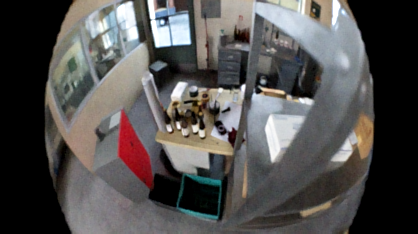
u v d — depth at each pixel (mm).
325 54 59
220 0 2158
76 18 585
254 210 213
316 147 72
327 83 60
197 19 2527
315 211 422
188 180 1235
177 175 1669
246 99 528
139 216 1251
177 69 3427
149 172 1548
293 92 2717
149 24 2628
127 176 992
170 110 1236
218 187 1228
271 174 164
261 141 393
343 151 247
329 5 1180
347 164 256
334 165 282
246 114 473
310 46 80
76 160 1583
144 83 726
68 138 878
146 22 2614
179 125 1013
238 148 780
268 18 200
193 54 3072
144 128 2227
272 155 343
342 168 259
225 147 955
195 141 999
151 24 2628
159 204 1208
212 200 1092
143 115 2455
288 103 509
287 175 116
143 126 2260
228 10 2287
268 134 388
